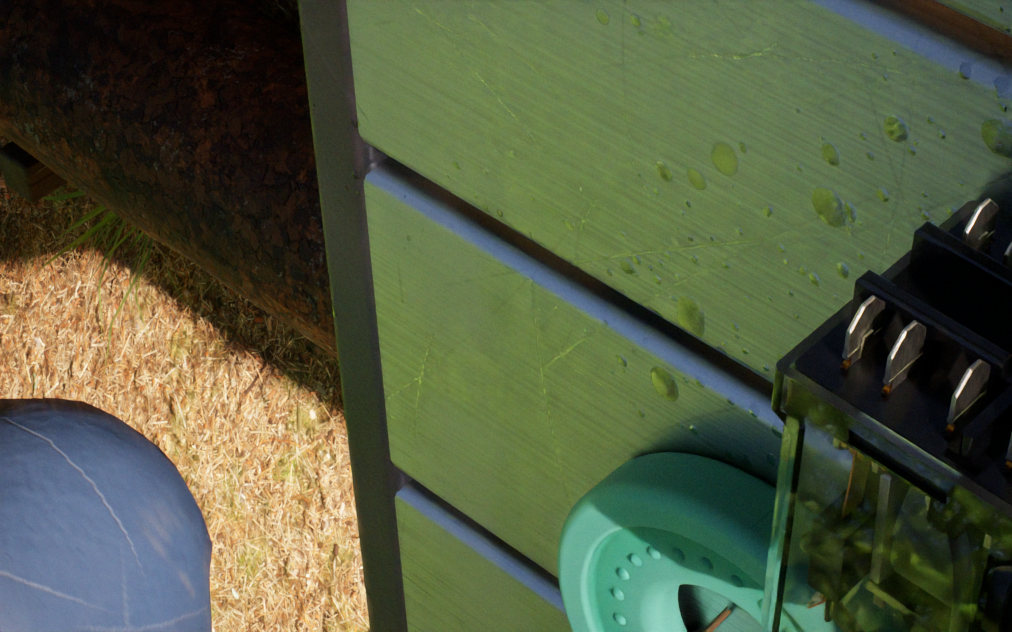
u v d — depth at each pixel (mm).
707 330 335
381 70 360
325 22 362
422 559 436
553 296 359
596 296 354
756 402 337
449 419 401
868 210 297
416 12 345
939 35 275
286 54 1689
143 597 71
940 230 269
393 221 380
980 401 256
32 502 70
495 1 330
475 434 398
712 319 333
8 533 69
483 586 425
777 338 324
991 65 271
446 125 355
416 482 430
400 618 455
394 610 454
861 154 292
